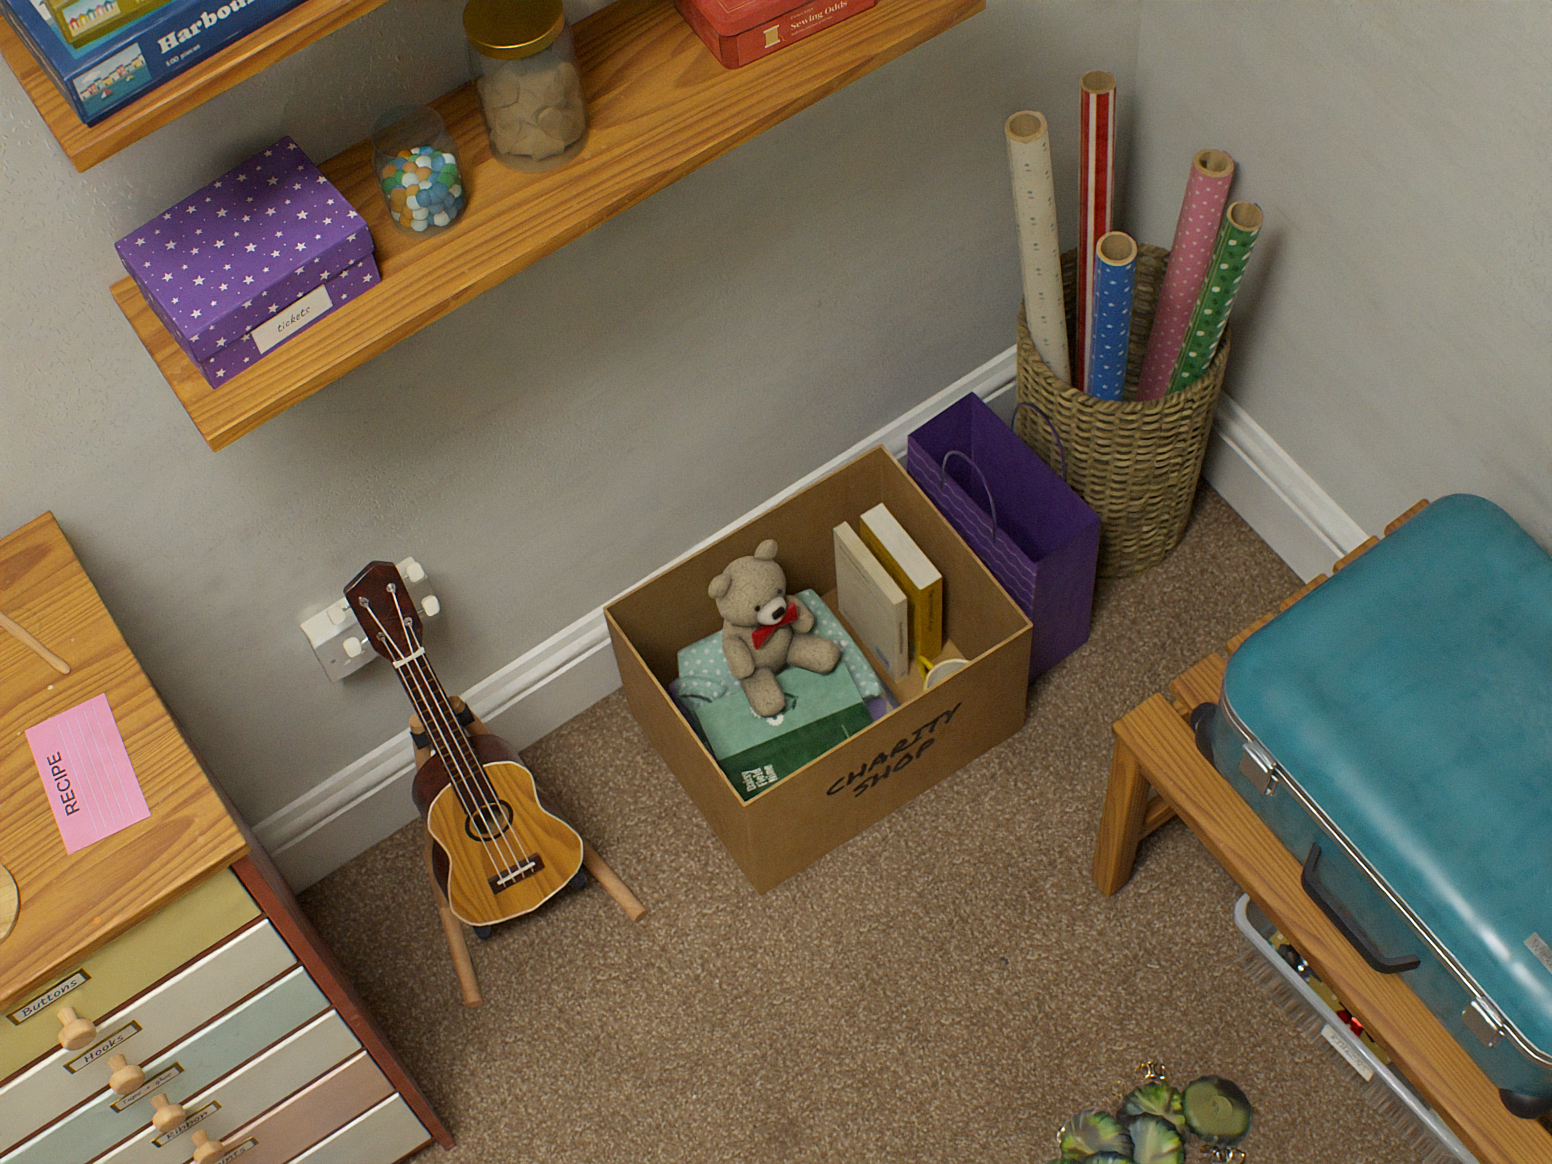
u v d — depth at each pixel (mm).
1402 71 2038
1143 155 2575
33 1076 1742
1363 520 2596
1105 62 2423
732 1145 2442
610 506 2474
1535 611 2022
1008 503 2708
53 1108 1803
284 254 1640
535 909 2608
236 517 2067
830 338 2500
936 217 2448
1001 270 2626
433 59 1784
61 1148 1866
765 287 2342
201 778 1698
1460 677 1988
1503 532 2065
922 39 1836
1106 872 2515
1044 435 2557
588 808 2674
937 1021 2504
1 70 1509
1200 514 2836
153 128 1384
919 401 2741
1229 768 2116
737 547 2579
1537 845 1895
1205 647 2734
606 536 2516
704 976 2551
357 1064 2122
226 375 1668
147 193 1692
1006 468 2646
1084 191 2424
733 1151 2438
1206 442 2650
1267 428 2684
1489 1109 1983
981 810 2639
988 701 2554
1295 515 2697
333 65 1718
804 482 2700
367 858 2656
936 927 2565
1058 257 2377
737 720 2564
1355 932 1977
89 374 1799
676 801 2672
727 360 2402
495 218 1742
